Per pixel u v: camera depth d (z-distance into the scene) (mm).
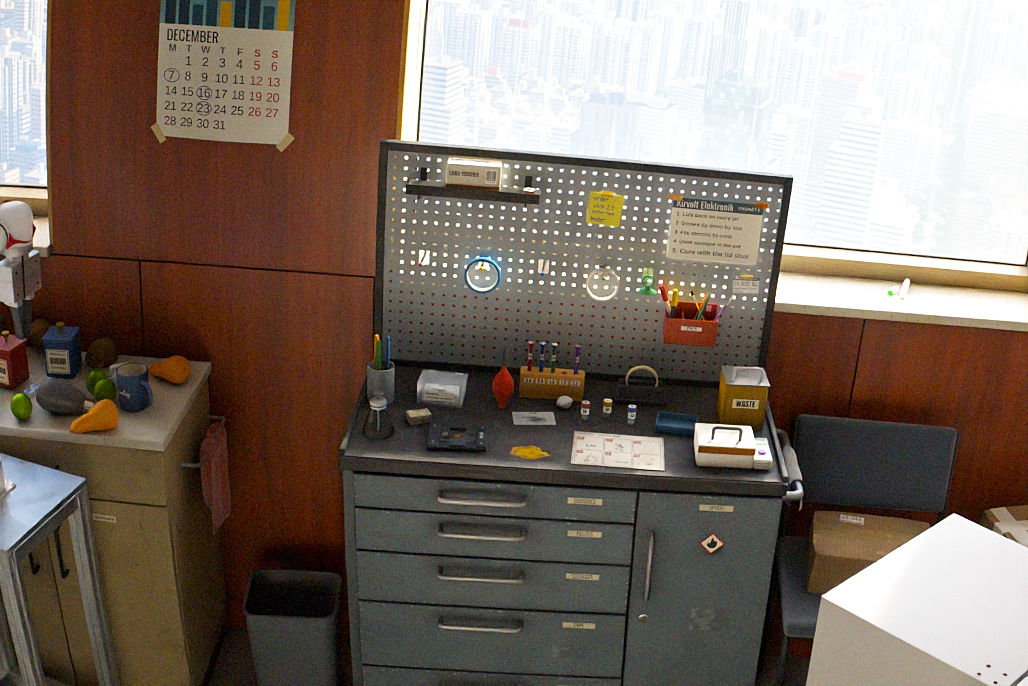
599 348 3054
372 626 2711
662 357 3098
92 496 2526
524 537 2665
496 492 2641
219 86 2649
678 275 3021
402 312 2911
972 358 3336
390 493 2591
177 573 2668
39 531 2225
